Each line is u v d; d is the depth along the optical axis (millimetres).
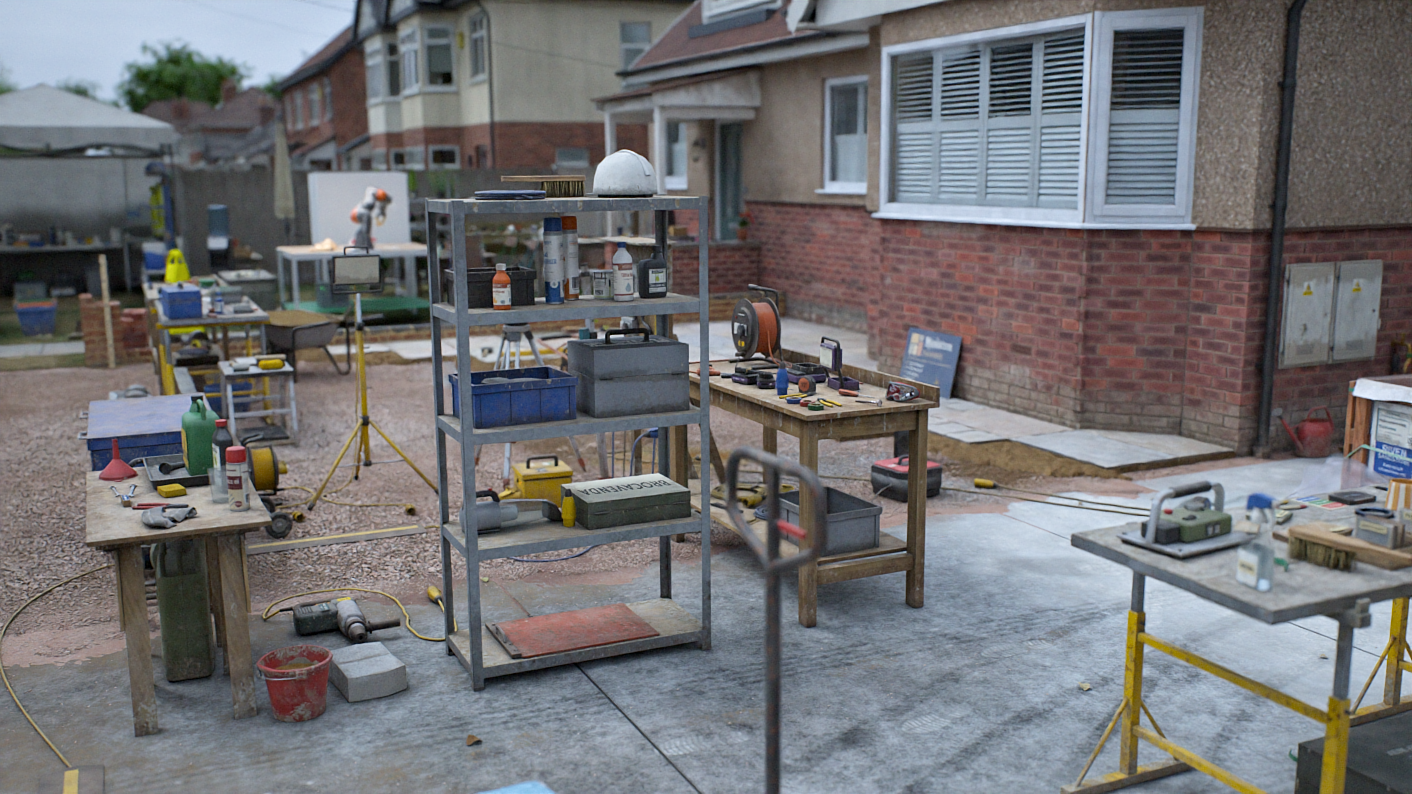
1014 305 8846
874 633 4882
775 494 2506
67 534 6310
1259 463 7617
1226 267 7708
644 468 7588
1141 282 8077
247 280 14664
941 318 9641
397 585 5480
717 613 5116
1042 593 5323
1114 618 5022
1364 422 6528
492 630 4662
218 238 16656
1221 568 3136
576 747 3937
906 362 10000
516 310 4225
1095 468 7337
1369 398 6440
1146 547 3285
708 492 4622
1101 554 3351
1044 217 8467
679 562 5784
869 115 11085
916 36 9593
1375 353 8133
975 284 9235
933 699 4272
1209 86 7677
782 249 14744
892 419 4971
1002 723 4084
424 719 4148
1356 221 7835
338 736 4028
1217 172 7676
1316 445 7719
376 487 7189
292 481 7366
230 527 4112
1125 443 7933
